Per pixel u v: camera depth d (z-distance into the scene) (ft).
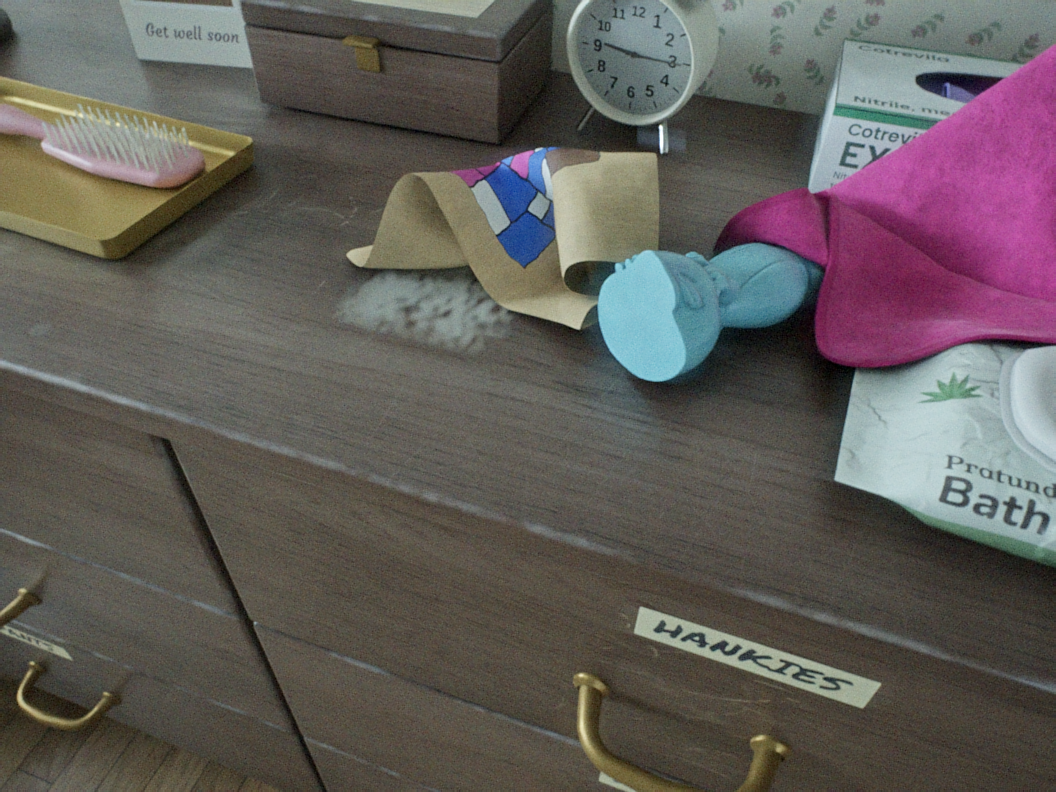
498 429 1.220
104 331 1.365
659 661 1.249
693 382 1.307
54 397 1.311
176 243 1.562
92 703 2.799
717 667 1.202
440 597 1.358
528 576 1.213
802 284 1.339
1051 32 1.788
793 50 1.998
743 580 1.035
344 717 1.958
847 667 1.086
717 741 1.363
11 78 2.096
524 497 1.126
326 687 1.857
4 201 1.646
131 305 1.418
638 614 1.175
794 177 1.811
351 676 1.754
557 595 1.221
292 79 1.916
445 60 1.761
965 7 1.813
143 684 2.396
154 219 1.551
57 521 1.737
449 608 1.374
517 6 1.809
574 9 2.116
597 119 2.002
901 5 1.853
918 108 1.588
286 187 1.726
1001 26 1.813
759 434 1.225
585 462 1.176
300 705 2.013
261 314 1.409
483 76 1.759
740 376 1.320
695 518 1.106
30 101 1.964
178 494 1.444
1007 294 1.352
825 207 1.459
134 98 2.027
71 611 2.148
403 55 1.784
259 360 1.321
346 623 1.569
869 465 1.101
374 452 1.180
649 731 1.428
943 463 1.031
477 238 1.450
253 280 1.481
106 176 1.698
